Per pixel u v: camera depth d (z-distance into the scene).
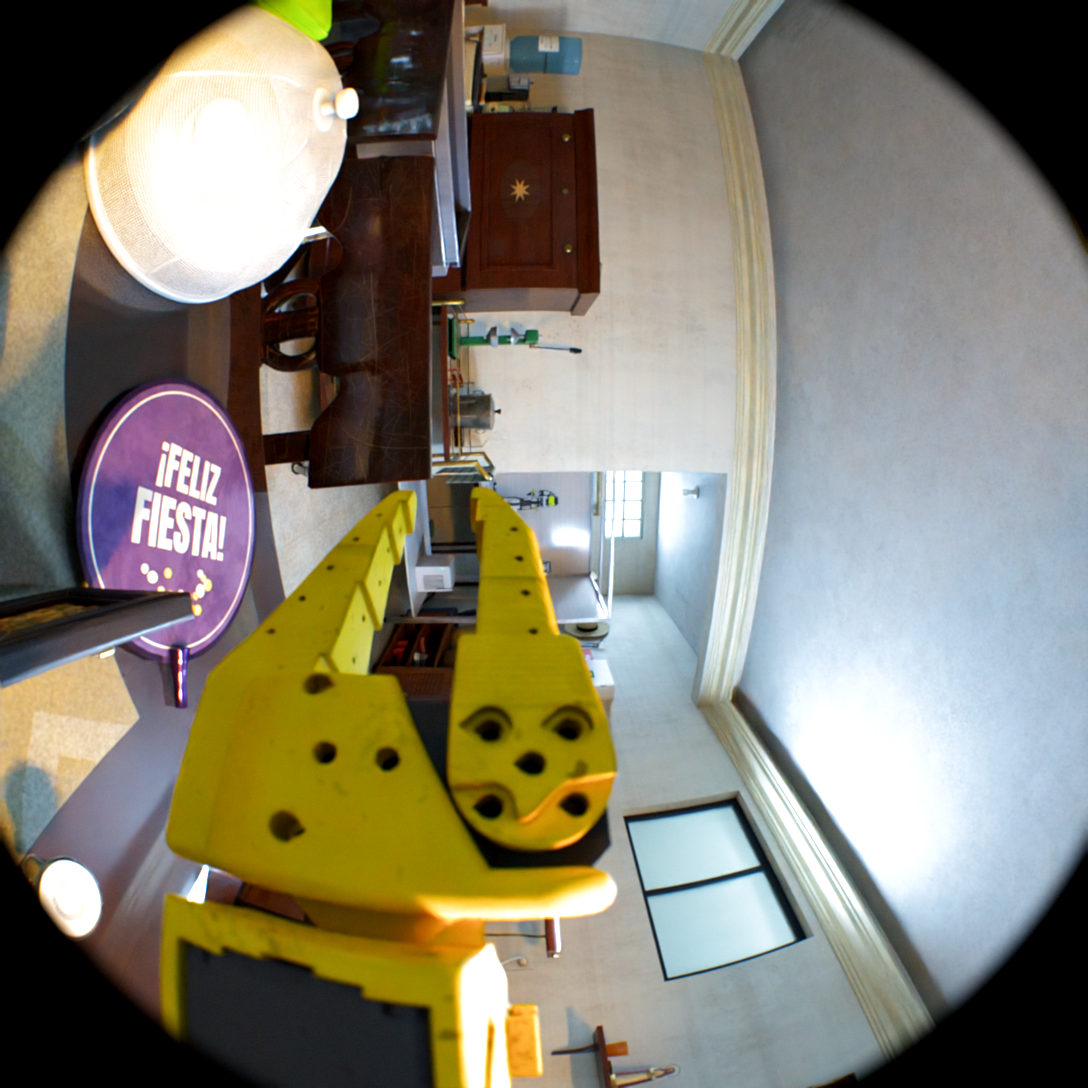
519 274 1.605
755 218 1.821
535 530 3.907
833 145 1.141
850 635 1.637
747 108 1.620
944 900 0.738
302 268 1.614
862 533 1.569
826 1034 0.634
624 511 4.562
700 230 1.954
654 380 2.201
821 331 1.681
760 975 1.008
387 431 0.538
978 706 0.887
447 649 3.260
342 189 0.417
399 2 0.294
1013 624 0.788
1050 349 0.549
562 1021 0.936
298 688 0.052
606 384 2.195
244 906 0.320
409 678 2.585
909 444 1.250
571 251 1.586
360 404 0.528
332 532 2.238
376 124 0.387
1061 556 0.613
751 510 2.324
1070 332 0.456
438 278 1.586
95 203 0.108
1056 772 0.500
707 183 1.859
